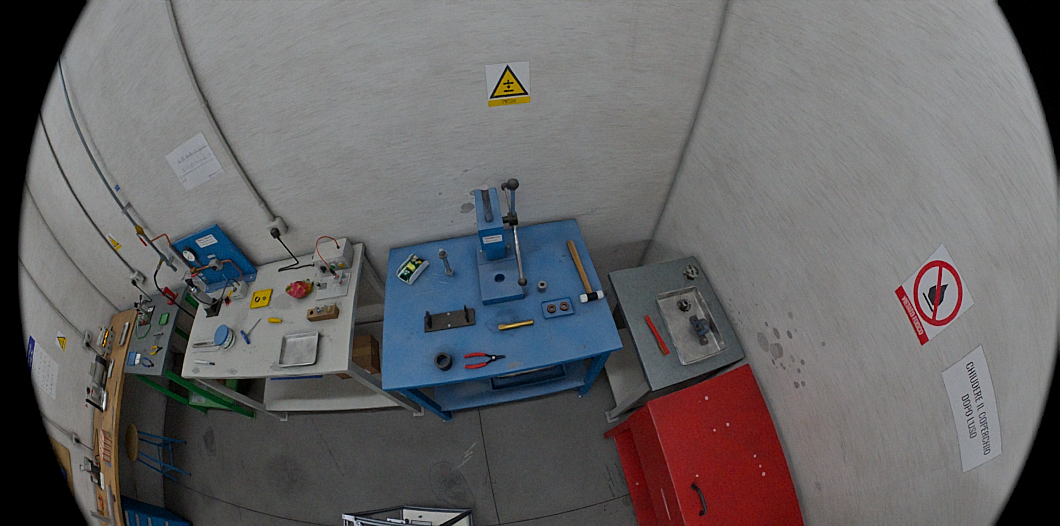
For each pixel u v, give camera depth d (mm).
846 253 594
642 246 1828
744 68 803
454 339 1123
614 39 848
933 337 315
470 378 1038
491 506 1375
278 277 1171
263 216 1023
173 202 750
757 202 924
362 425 1596
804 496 671
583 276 1267
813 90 575
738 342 1105
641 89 1015
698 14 784
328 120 835
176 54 375
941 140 243
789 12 532
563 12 755
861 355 546
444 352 1050
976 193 175
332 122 846
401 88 838
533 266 1326
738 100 885
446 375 1039
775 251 877
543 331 1150
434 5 662
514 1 704
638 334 1141
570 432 1640
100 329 613
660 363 1069
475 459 1534
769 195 861
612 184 1378
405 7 642
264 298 1096
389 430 1597
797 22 524
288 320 1045
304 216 1100
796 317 806
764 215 902
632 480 1293
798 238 768
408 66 788
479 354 1078
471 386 1588
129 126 388
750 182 938
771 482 722
